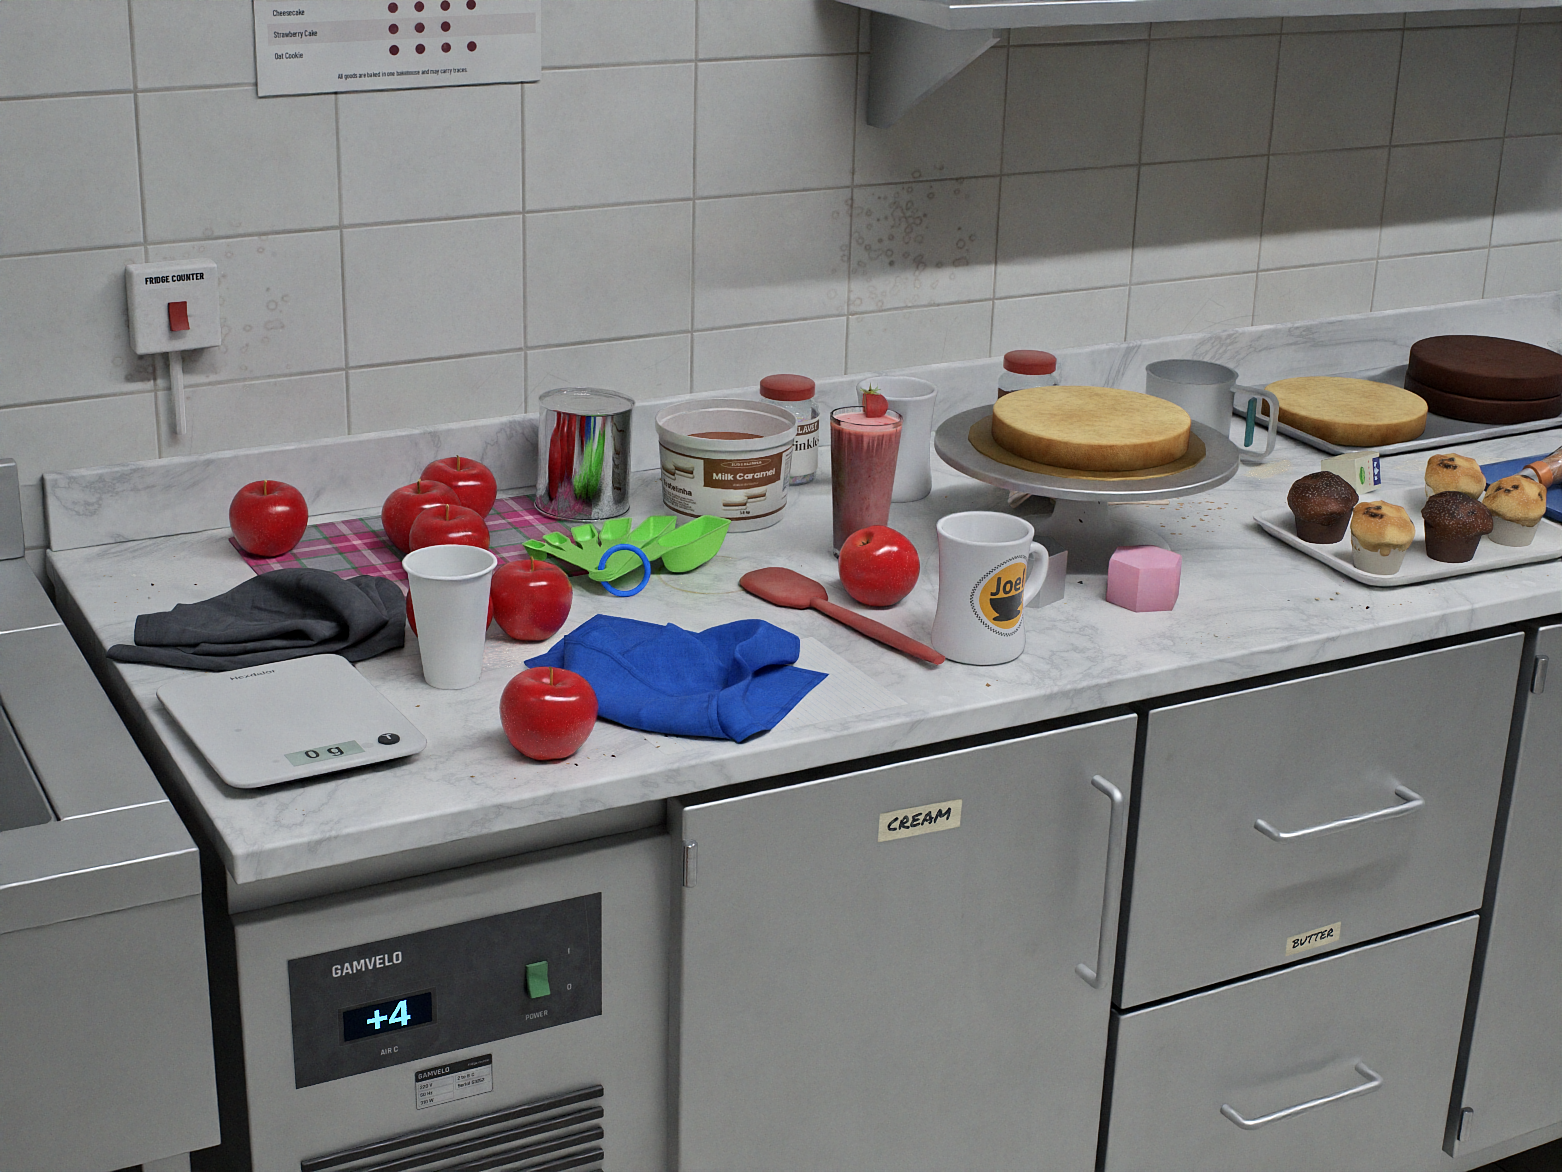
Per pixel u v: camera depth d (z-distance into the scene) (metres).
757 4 2.488
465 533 2.219
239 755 1.846
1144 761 2.153
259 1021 1.825
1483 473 2.641
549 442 2.408
